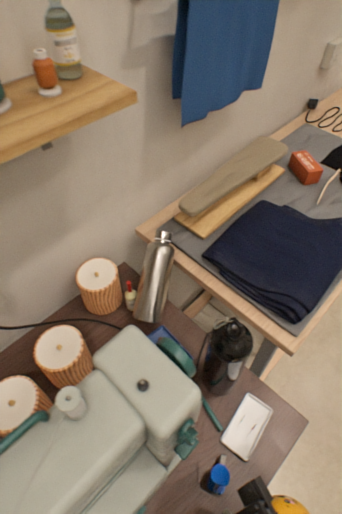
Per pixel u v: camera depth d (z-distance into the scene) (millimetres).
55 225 722
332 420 1373
